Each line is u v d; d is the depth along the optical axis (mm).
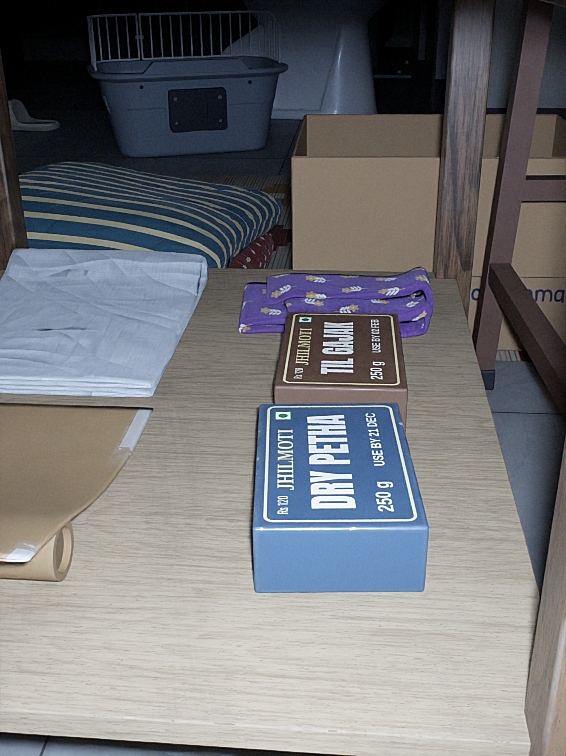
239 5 3735
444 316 763
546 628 328
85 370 647
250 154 2023
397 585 431
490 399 900
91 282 813
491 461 545
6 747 510
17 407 615
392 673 385
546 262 933
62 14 3816
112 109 1947
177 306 770
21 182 1049
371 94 2438
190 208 1014
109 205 989
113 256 831
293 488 447
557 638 310
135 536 478
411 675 384
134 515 496
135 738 369
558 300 969
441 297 805
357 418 514
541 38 768
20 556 386
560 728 325
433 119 1151
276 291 764
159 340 702
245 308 748
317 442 489
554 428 844
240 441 570
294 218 938
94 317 745
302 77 2437
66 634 410
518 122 800
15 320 741
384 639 404
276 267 1276
